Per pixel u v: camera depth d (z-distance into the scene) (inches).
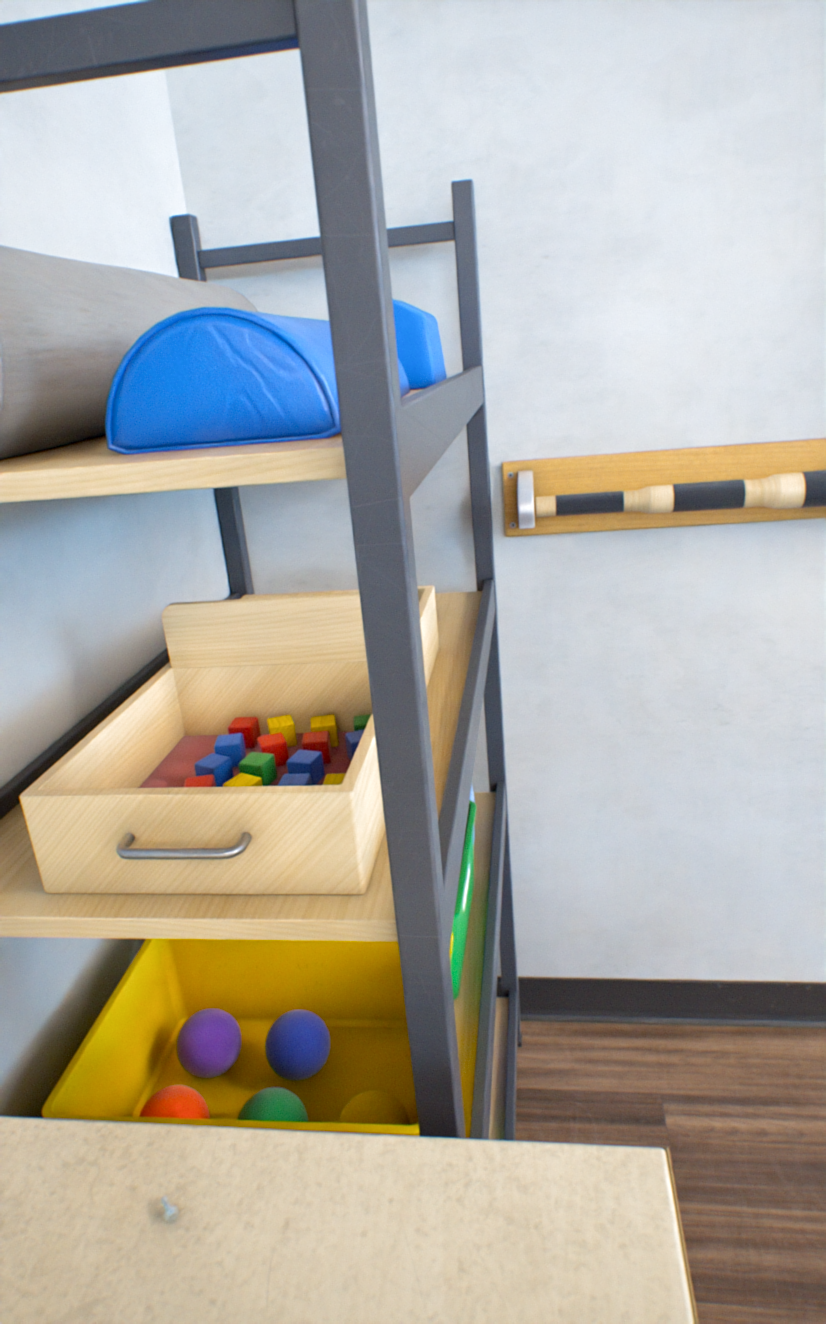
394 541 18.49
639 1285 16.91
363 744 26.25
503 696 59.65
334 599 32.74
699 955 64.75
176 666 34.60
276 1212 19.03
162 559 46.53
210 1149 20.72
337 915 23.82
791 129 46.30
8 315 21.21
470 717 34.02
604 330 50.87
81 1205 19.61
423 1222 18.52
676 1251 17.47
